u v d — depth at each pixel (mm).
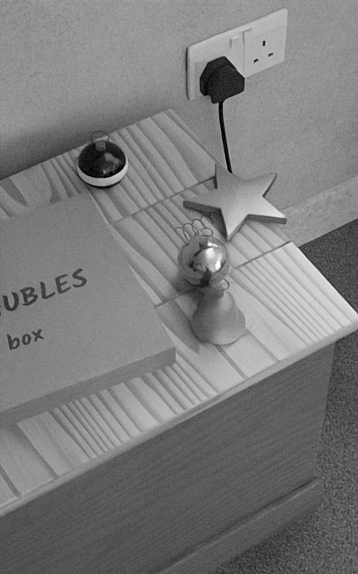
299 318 1190
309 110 1620
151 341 1137
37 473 1080
